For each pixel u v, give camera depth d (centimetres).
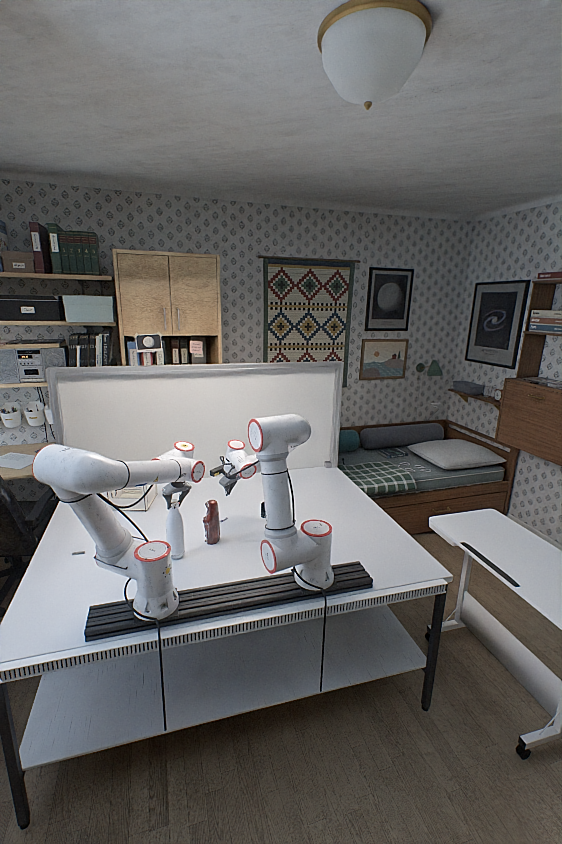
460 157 219.8
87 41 126.8
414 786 158.4
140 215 286.7
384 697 192.9
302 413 260.7
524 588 162.7
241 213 305.5
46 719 157.4
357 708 187.5
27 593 153.4
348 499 229.8
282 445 140.8
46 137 203.8
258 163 234.3
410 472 325.2
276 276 323.8
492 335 349.9
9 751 134.8
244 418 251.1
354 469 318.0
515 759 168.6
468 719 183.9
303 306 336.8
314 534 147.3
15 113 178.1
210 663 181.9
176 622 139.3
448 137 193.6
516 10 110.5
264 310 327.6
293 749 170.1
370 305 353.7
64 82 151.2
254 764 164.5
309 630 200.9
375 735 176.2
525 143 200.1
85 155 227.9
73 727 154.6
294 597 151.0
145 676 175.3
